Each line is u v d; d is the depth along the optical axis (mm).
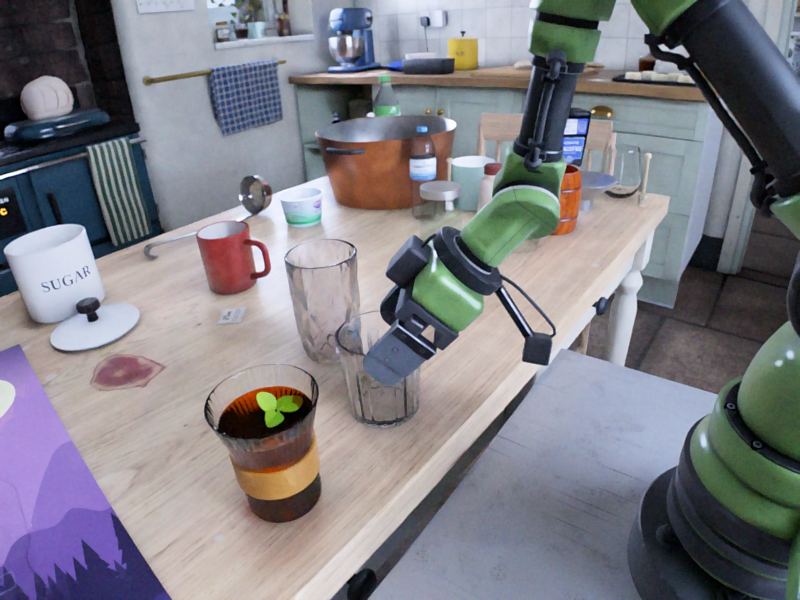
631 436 544
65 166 1840
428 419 499
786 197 262
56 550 369
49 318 702
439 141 1023
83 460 460
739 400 323
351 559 385
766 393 292
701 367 1743
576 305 684
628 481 489
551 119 347
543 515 463
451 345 612
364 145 982
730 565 314
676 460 507
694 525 337
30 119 1953
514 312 432
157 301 756
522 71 2127
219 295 762
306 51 2923
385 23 3016
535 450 537
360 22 2793
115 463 460
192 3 2297
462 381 550
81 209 1933
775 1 1796
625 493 476
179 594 342
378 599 399
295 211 981
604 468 507
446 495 1337
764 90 248
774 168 264
